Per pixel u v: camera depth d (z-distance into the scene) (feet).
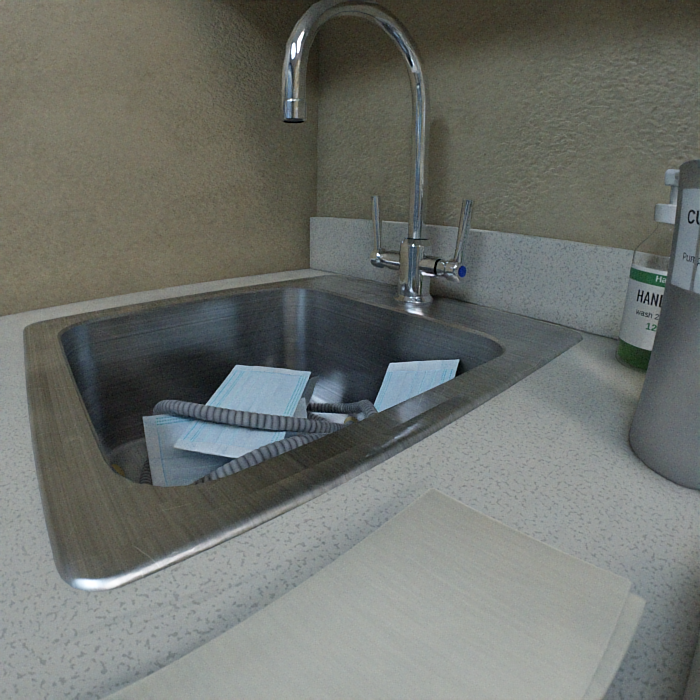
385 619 0.329
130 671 0.310
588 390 0.963
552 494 0.596
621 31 1.105
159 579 0.431
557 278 1.491
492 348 1.346
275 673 0.275
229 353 1.906
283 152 2.316
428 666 0.282
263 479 0.627
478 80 1.593
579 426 0.796
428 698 0.254
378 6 1.231
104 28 1.468
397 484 0.636
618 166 1.271
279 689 0.261
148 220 1.908
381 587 0.366
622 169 1.263
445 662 0.284
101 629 0.349
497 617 0.325
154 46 1.655
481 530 0.440
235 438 1.230
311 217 2.538
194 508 0.550
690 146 1.061
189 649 0.347
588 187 1.376
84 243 1.724
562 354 1.214
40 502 0.524
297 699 0.253
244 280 2.239
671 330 0.595
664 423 0.605
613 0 1.079
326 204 2.505
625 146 1.232
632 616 0.306
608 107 1.236
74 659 0.306
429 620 0.327
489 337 1.364
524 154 1.535
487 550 0.410
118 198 1.778
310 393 1.766
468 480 0.642
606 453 0.695
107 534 0.479
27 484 0.558
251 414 1.231
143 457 1.567
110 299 1.808
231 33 1.884
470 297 1.811
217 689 0.255
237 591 0.428
